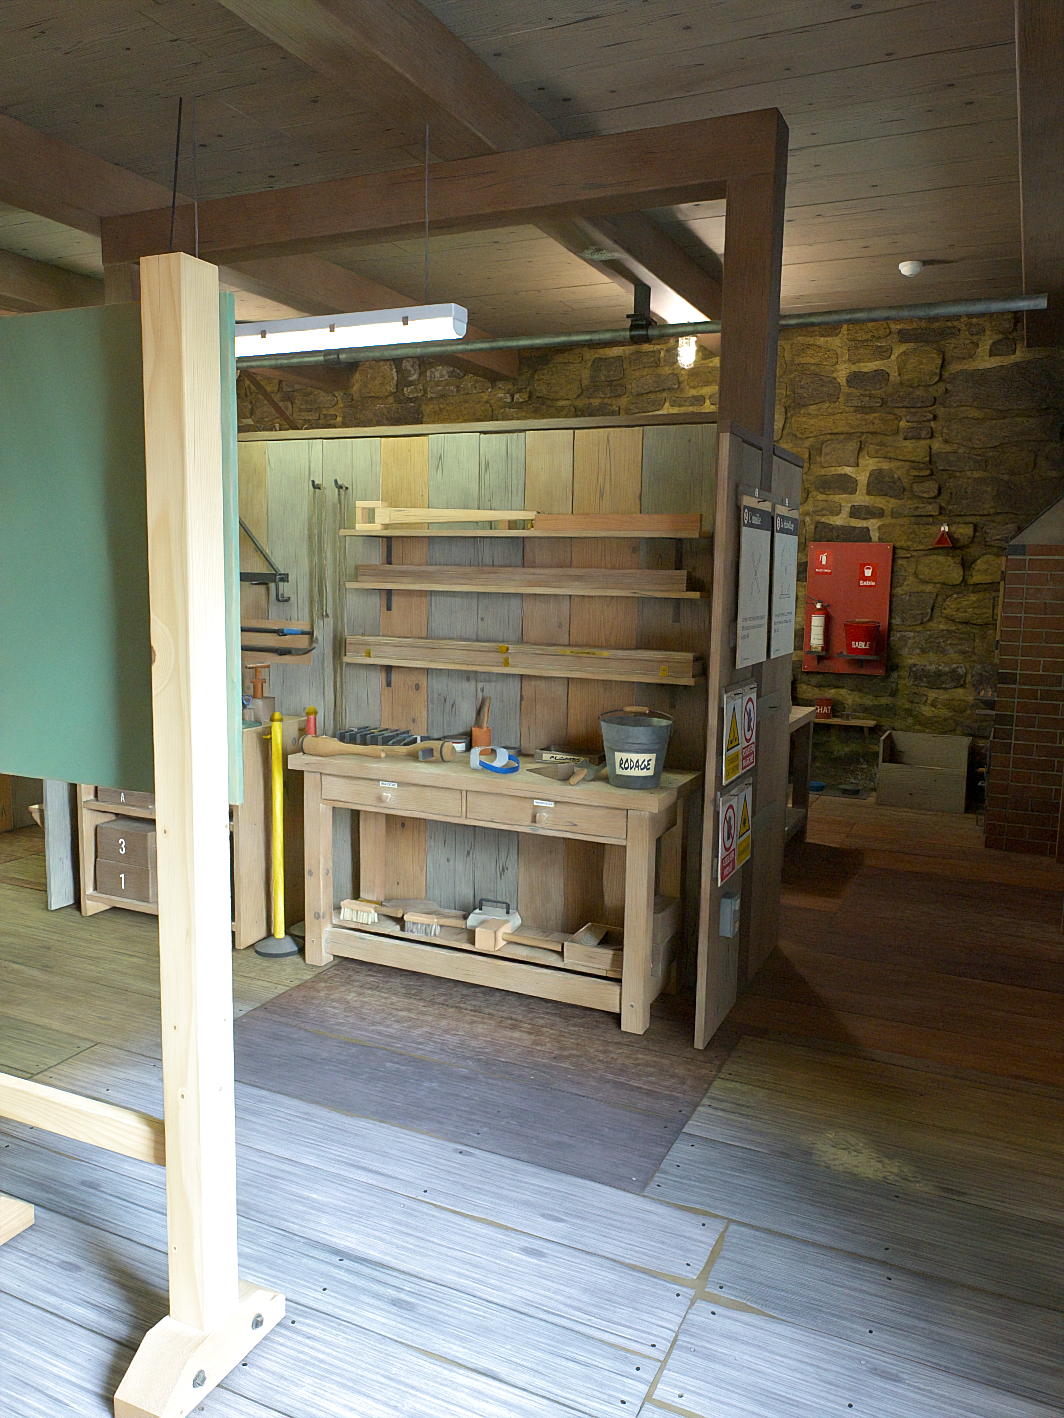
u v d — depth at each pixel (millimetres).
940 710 7135
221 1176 1914
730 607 3221
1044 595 5611
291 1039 3346
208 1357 1900
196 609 1750
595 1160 2693
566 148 3599
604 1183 2596
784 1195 2558
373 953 3866
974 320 6784
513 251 5709
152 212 4379
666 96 3813
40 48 3552
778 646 3770
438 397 8486
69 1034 3356
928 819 6563
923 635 7115
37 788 5975
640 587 3607
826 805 6903
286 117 4059
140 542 1876
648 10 3233
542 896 4041
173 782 1792
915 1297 2205
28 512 1978
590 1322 2113
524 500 3892
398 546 4140
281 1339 2048
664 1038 3408
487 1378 1961
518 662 3812
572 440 3783
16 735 2058
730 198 3398
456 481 3999
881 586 7171
